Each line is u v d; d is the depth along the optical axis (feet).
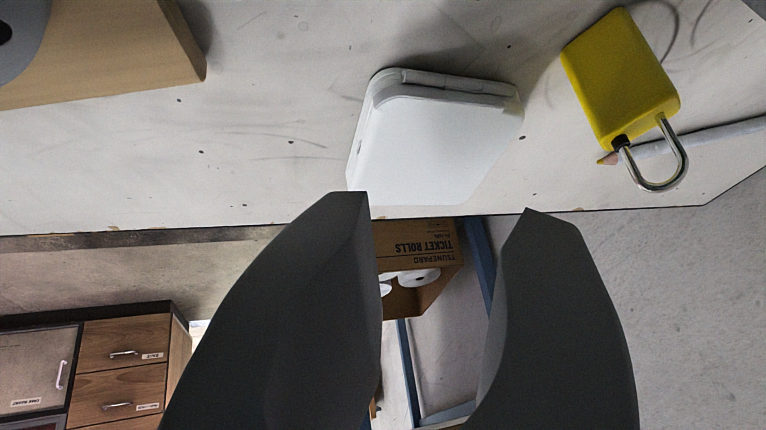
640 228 1.560
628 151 0.476
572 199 0.975
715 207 1.283
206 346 0.238
